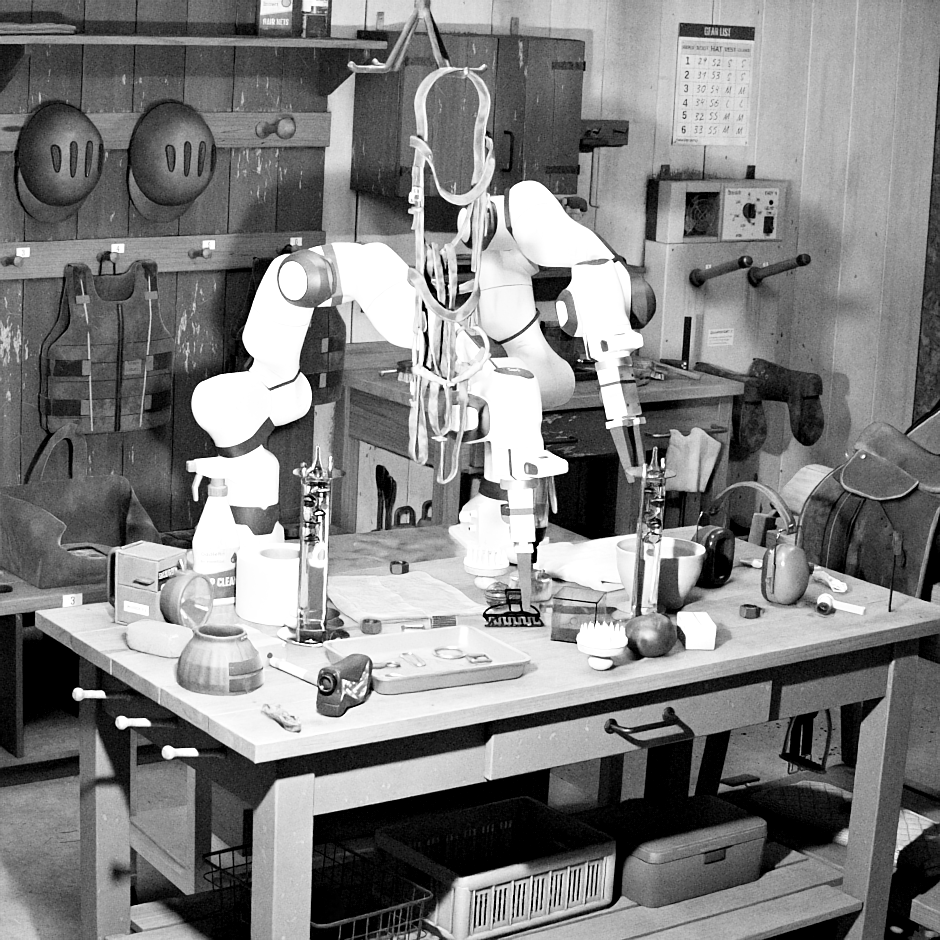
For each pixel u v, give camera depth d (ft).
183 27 17.664
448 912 12.547
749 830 13.532
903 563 14.052
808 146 22.051
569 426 18.621
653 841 13.213
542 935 12.755
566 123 19.251
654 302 13.406
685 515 22.036
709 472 19.443
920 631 12.959
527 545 12.292
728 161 21.455
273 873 10.729
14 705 16.545
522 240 13.844
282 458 19.059
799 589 13.104
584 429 18.723
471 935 12.510
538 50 18.919
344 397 19.166
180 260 18.018
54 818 16.131
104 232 17.631
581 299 13.054
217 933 12.530
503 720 11.334
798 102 21.854
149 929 12.548
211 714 10.713
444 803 14.529
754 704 12.400
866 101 22.413
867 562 14.336
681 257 20.877
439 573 13.534
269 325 13.211
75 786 16.814
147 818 14.346
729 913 13.174
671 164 21.039
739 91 21.330
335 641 11.647
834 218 22.458
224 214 18.248
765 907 13.281
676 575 12.804
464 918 12.443
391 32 18.277
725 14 21.071
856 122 22.384
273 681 11.279
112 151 17.525
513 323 14.490
